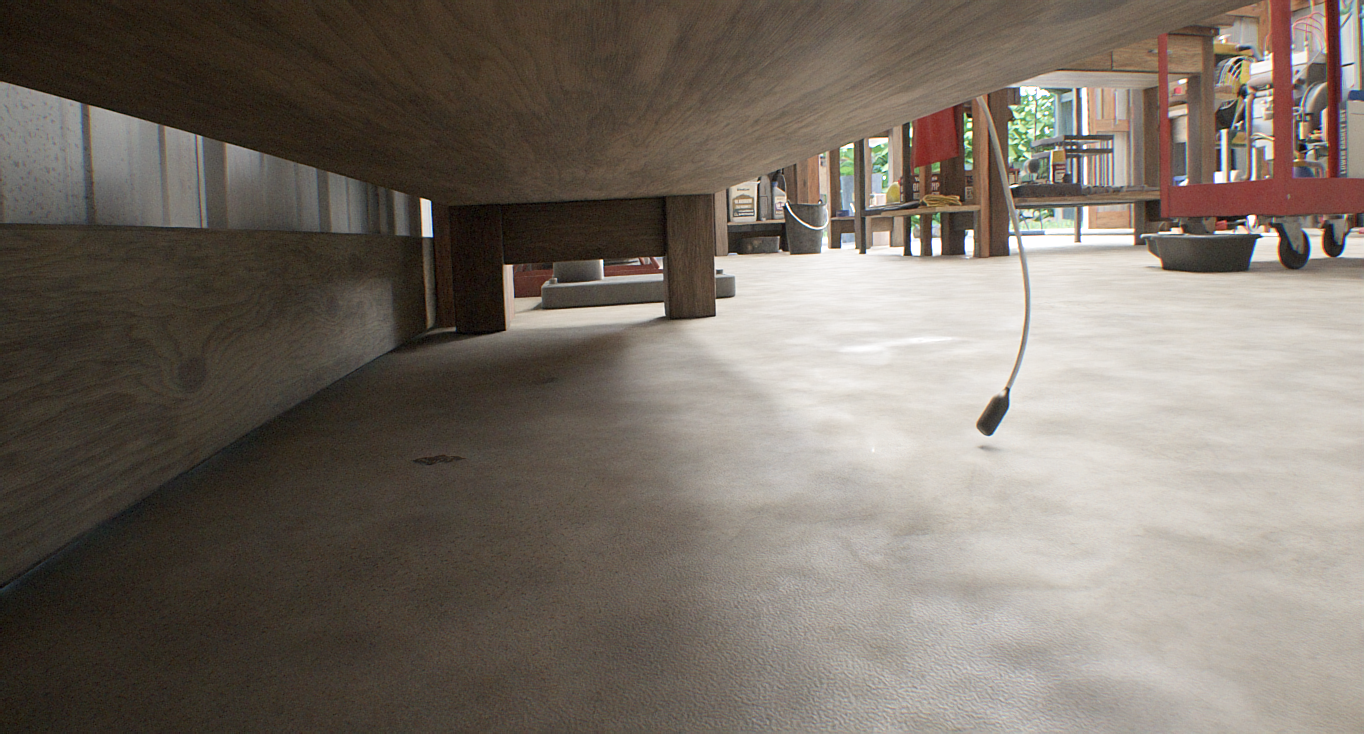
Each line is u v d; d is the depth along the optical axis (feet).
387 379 2.957
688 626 0.954
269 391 2.168
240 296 1.997
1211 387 2.049
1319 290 4.339
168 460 1.580
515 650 0.917
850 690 0.801
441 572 1.151
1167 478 1.363
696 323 4.316
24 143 1.293
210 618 1.012
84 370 1.293
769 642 0.906
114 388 1.388
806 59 1.128
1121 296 4.555
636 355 3.232
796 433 1.842
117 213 1.615
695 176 3.178
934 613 0.950
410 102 1.278
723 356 3.079
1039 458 1.541
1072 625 0.892
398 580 1.128
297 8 0.744
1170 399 1.949
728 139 2.019
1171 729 0.683
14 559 1.070
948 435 1.752
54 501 1.184
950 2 0.864
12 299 1.101
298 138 1.559
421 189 3.069
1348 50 19.464
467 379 2.861
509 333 4.318
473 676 0.863
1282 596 0.897
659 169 2.774
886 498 1.368
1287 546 1.032
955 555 1.114
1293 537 1.059
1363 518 1.090
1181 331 3.071
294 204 2.796
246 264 2.044
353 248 3.092
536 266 11.803
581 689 0.830
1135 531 1.144
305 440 2.026
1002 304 4.451
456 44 0.935
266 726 0.769
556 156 2.195
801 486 1.457
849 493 1.404
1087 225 21.956
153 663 0.889
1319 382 2.007
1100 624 0.887
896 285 6.317
